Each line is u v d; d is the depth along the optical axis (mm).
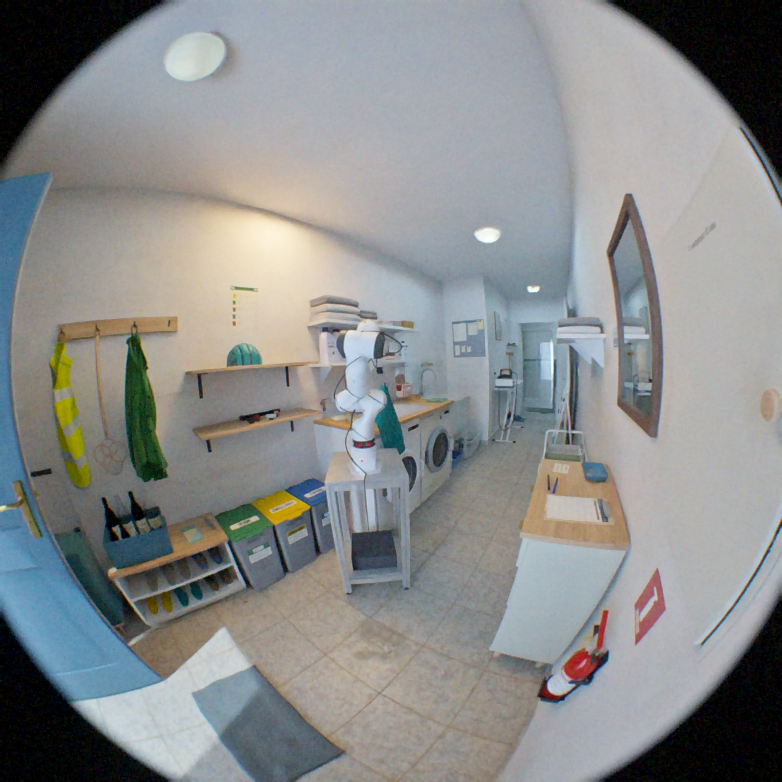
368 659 744
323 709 443
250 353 1304
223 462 1394
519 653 570
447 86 547
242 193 1212
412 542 1692
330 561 1494
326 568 1420
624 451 657
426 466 2268
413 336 3143
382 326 2253
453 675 615
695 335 202
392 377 2816
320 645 812
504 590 1096
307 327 1912
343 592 1210
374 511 1689
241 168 969
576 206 1124
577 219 1233
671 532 205
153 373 1039
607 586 409
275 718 340
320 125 785
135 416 848
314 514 1511
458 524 1860
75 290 573
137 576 709
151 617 595
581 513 584
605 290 922
